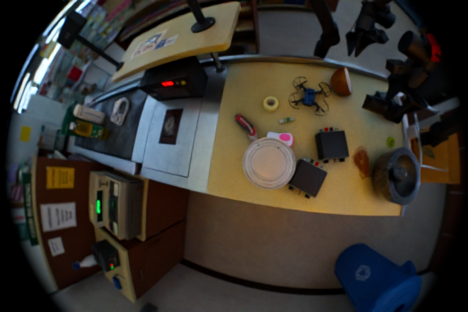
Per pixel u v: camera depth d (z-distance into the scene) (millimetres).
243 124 428
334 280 910
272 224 1166
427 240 562
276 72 446
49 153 570
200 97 509
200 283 1000
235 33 1280
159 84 426
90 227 617
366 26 176
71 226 464
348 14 1168
